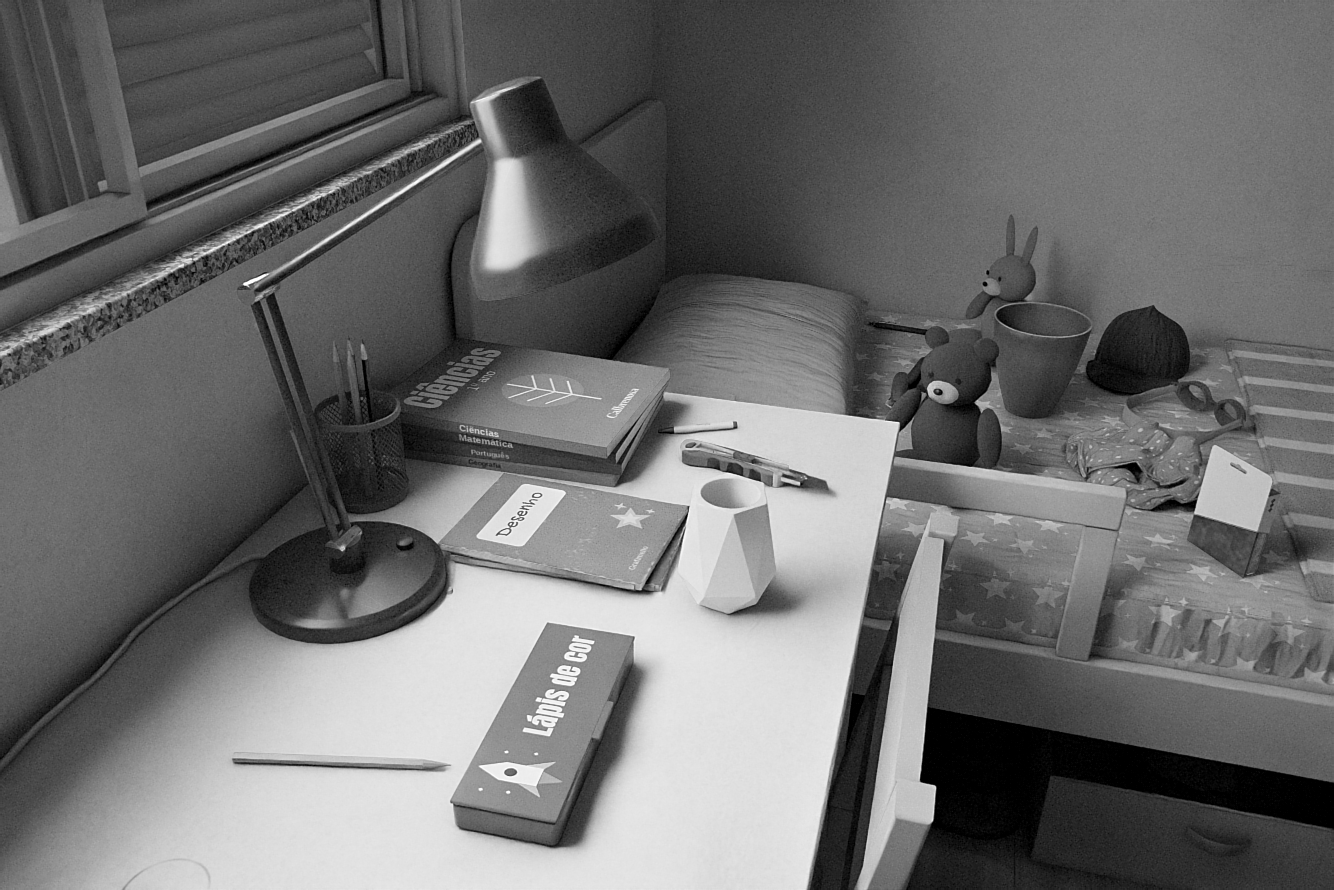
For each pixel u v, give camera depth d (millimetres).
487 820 737
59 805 763
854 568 1026
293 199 1075
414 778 789
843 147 2151
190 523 990
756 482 952
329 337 1171
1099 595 1376
